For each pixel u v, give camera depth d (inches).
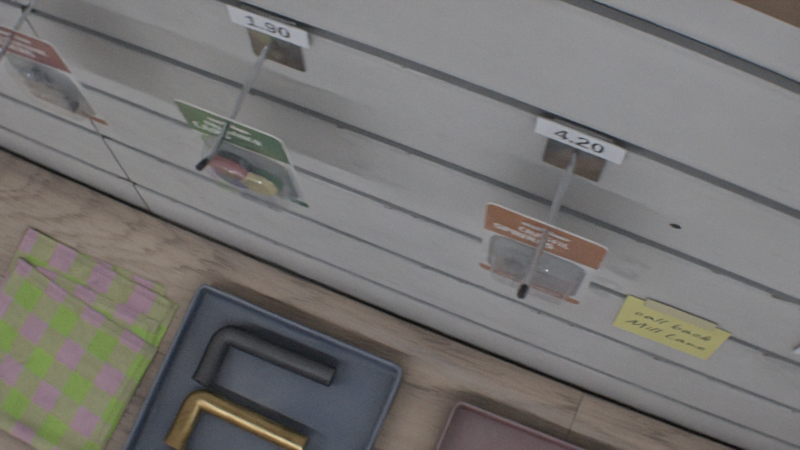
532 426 34.86
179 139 28.77
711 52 14.86
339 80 20.94
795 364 25.04
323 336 35.22
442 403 35.21
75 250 37.37
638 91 16.55
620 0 14.49
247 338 35.18
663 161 18.53
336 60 20.15
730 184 18.35
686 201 19.39
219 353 35.04
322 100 22.21
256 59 21.64
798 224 18.21
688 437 34.56
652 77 15.98
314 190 27.94
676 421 34.76
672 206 19.84
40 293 36.63
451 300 32.21
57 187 38.27
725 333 24.87
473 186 23.13
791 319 22.38
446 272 29.78
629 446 34.52
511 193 22.66
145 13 21.74
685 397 31.59
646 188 19.62
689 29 14.38
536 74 17.47
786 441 32.02
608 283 25.18
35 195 38.18
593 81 16.88
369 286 34.73
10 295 36.51
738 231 19.57
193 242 37.40
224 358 35.31
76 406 35.14
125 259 37.22
